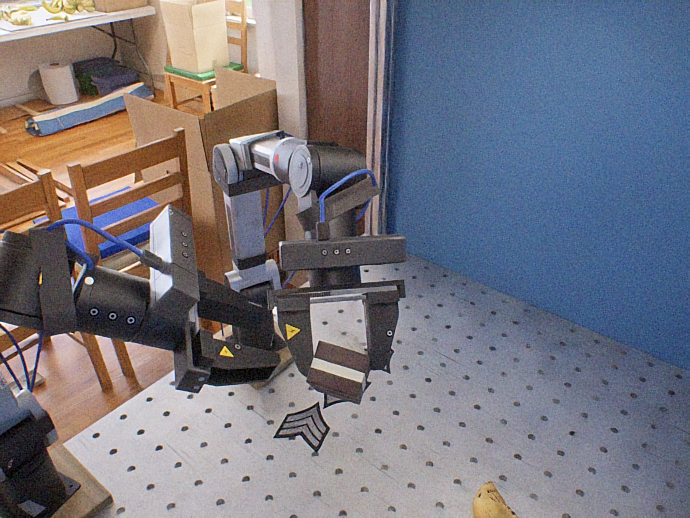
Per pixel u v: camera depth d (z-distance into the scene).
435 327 1.193
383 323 0.629
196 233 2.485
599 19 0.932
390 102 1.255
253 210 0.945
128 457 0.925
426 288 1.305
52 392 2.238
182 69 4.213
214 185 2.277
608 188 1.039
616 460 0.924
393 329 0.630
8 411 0.746
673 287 1.040
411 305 1.254
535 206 1.148
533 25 1.002
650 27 0.891
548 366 1.100
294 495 0.870
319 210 0.613
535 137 1.087
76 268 2.162
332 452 0.935
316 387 0.591
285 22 2.135
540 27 0.996
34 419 0.776
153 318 0.498
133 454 0.930
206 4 3.957
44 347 2.450
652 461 0.922
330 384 0.549
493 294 1.287
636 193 1.011
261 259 0.998
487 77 1.098
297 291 0.617
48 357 2.399
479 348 1.141
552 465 0.916
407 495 0.871
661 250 1.025
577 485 0.886
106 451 0.935
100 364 2.208
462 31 1.091
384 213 1.404
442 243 1.344
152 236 0.521
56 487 0.822
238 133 2.276
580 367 1.098
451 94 1.163
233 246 0.980
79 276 0.506
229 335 1.143
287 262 0.555
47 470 0.799
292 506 0.855
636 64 0.925
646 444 0.952
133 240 2.194
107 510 0.848
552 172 1.095
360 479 0.893
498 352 1.131
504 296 1.282
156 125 2.295
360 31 1.977
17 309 0.445
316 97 2.237
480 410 1.009
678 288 1.035
